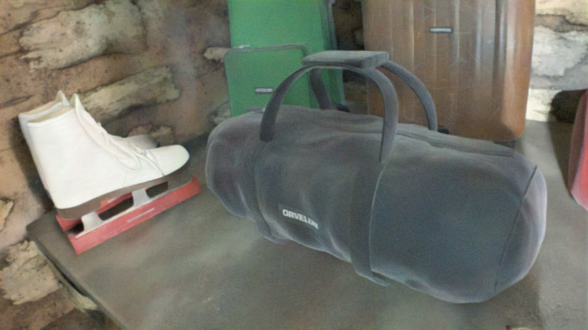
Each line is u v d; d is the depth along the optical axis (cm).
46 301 79.6
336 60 42.8
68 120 52.5
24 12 65.6
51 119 50.4
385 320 41.5
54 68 74.5
